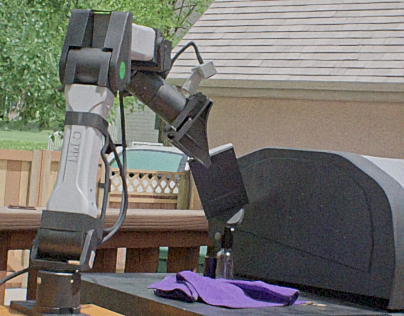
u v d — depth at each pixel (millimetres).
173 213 2440
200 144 1900
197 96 1886
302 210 1900
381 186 1748
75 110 1582
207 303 1644
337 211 1825
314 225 1871
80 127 1574
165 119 1896
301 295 1856
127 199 1671
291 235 1921
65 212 1545
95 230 1562
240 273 2042
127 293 1710
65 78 1594
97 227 1578
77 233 1534
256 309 1633
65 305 1521
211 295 1670
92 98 1581
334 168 1839
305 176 1900
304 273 1889
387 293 1719
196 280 1688
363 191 1778
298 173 1916
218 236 2104
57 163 12174
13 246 2070
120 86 1611
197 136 1898
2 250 2050
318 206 1866
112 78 1587
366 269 1758
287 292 1700
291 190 1929
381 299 2020
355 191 1792
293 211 1921
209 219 2137
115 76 1585
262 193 1998
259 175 2009
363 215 1772
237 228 2055
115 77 1585
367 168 1791
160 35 1854
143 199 13278
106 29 1651
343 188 1817
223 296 1674
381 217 1742
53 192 1560
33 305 1534
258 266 1998
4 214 2015
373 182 1763
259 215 2001
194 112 1891
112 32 1608
